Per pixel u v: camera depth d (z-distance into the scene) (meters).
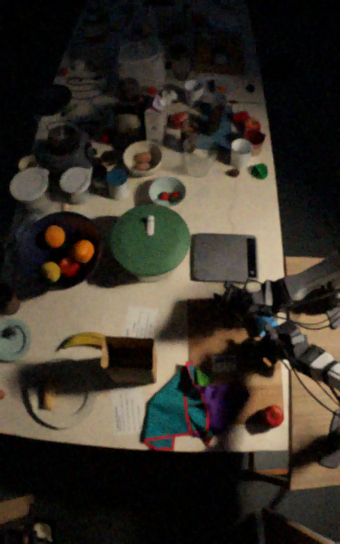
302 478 1.188
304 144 2.861
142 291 1.442
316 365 1.040
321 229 2.588
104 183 1.579
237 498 1.971
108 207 1.571
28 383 1.314
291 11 3.634
